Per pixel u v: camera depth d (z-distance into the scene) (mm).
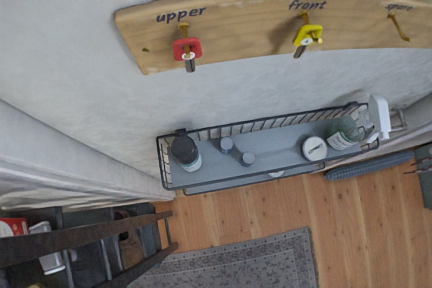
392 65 348
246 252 1526
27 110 282
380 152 1340
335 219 1570
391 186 1612
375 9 193
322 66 329
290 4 184
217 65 289
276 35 226
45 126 341
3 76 200
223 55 248
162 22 183
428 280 1449
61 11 155
